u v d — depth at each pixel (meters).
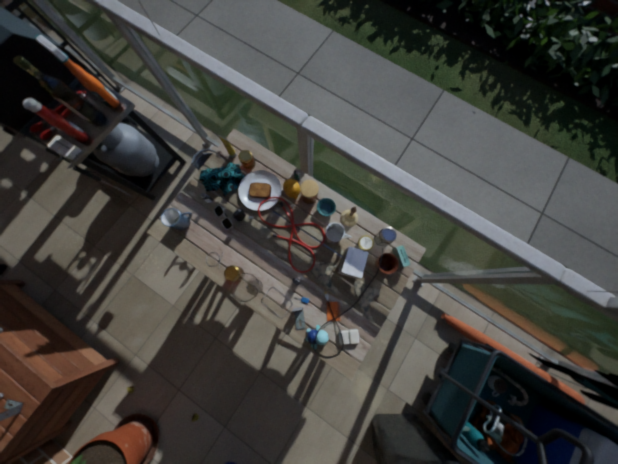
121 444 1.284
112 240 1.813
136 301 1.720
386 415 1.544
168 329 1.682
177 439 1.540
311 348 0.980
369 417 1.578
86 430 1.546
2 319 1.383
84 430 1.546
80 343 1.568
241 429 1.556
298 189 1.070
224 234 1.079
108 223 1.841
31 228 1.826
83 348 1.548
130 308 1.709
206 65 0.914
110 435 1.308
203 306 1.717
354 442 1.547
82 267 1.767
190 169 1.943
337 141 0.850
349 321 1.004
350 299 1.024
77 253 1.789
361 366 1.643
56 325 1.579
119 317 1.695
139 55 1.200
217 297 1.731
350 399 1.599
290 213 1.103
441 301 1.741
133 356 1.642
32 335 1.409
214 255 1.058
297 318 1.002
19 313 1.488
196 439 1.541
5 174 1.918
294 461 1.521
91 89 0.962
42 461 1.410
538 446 0.797
